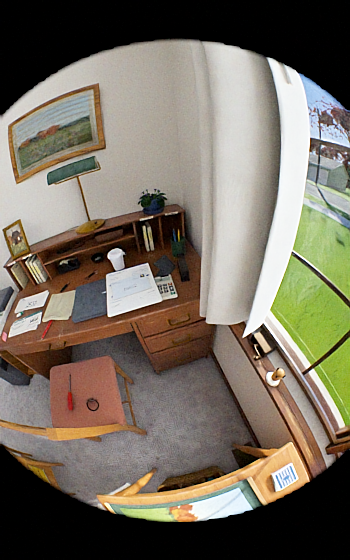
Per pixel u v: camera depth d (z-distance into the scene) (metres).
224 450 0.661
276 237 0.290
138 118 0.593
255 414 0.659
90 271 0.868
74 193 0.740
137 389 1.039
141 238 1.025
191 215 0.918
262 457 0.294
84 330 0.576
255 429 0.666
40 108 0.312
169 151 0.765
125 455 0.652
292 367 0.471
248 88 0.129
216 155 0.235
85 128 0.529
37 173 0.576
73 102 0.390
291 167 0.205
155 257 0.913
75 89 0.338
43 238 0.812
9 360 0.804
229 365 0.916
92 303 0.650
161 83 0.467
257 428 0.642
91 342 1.349
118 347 1.312
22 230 0.646
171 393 1.011
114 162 0.717
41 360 0.800
